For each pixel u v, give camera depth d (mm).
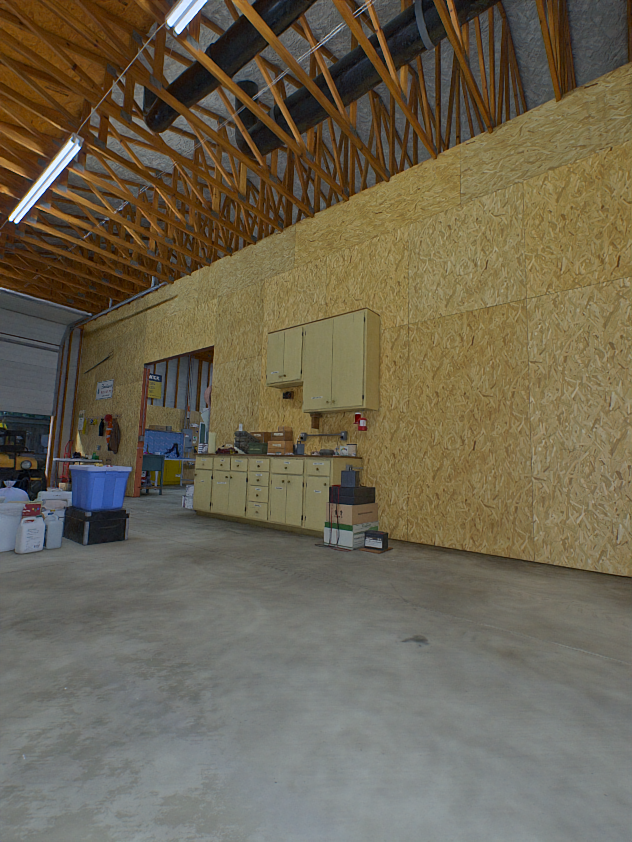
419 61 4260
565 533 3371
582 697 1437
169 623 1968
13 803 928
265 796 969
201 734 1181
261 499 4879
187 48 3394
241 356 6365
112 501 3877
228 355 6582
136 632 1855
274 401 5776
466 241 4200
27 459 5580
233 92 3787
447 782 1030
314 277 5536
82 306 9449
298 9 3420
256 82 5350
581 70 5306
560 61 3899
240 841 853
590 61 5177
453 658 1699
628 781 1052
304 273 5668
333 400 4651
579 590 2726
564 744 1187
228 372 6534
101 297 10393
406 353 4505
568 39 4832
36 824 877
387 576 2921
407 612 2216
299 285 5706
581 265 3508
